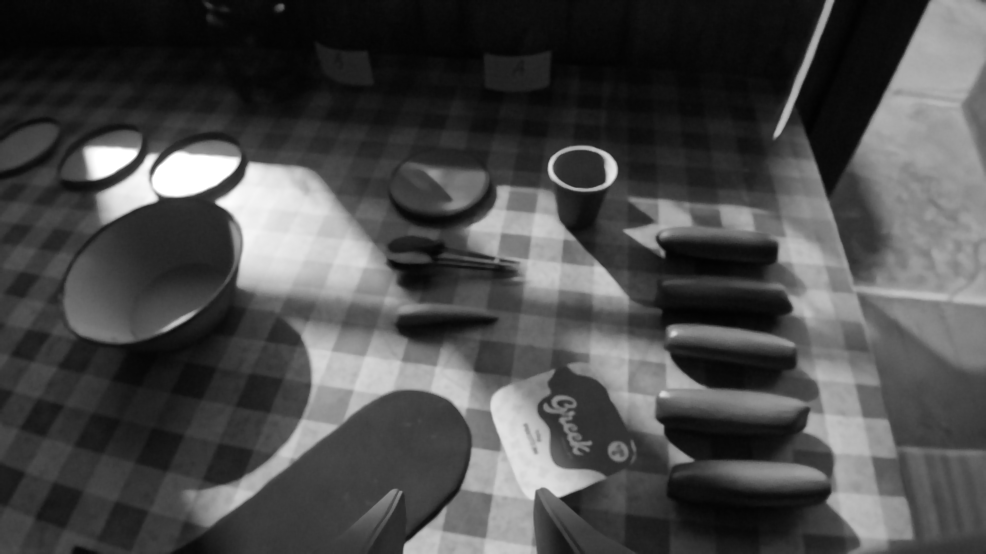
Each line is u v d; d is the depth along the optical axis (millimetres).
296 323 404
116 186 514
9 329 407
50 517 312
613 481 321
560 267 427
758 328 384
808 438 330
